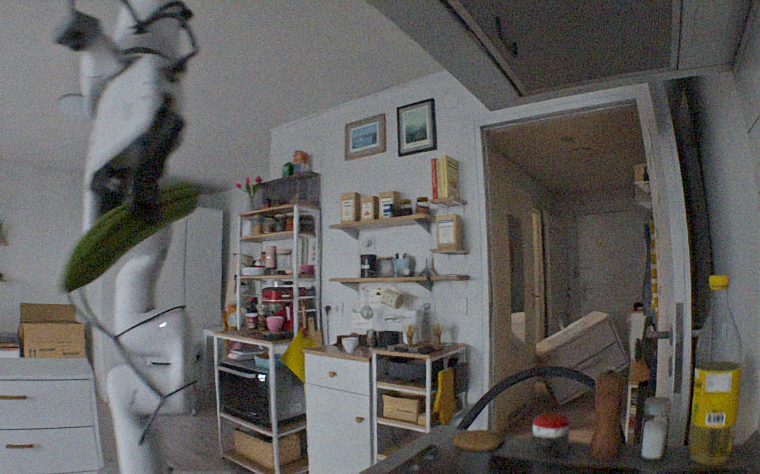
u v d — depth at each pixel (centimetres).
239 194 481.0
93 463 128.5
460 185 208.5
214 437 279.0
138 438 61.7
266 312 267.7
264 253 276.6
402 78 228.4
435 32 51.1
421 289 215.9
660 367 120.7
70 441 124.0
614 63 55.7
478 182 201.5
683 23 41.7
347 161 254.5
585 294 503.0
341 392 192.5
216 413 338.0
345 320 243.5
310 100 255.5
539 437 58.5
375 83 234.5
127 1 32.7
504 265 310.3
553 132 308.1
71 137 280.1
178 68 34.1
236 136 313.8
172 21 39.4
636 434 216.8
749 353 55.0
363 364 186.5
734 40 42.1
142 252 69.1
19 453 107.6
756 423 45.8
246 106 259.1
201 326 434.6
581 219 516.4
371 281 221.2
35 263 332.9
